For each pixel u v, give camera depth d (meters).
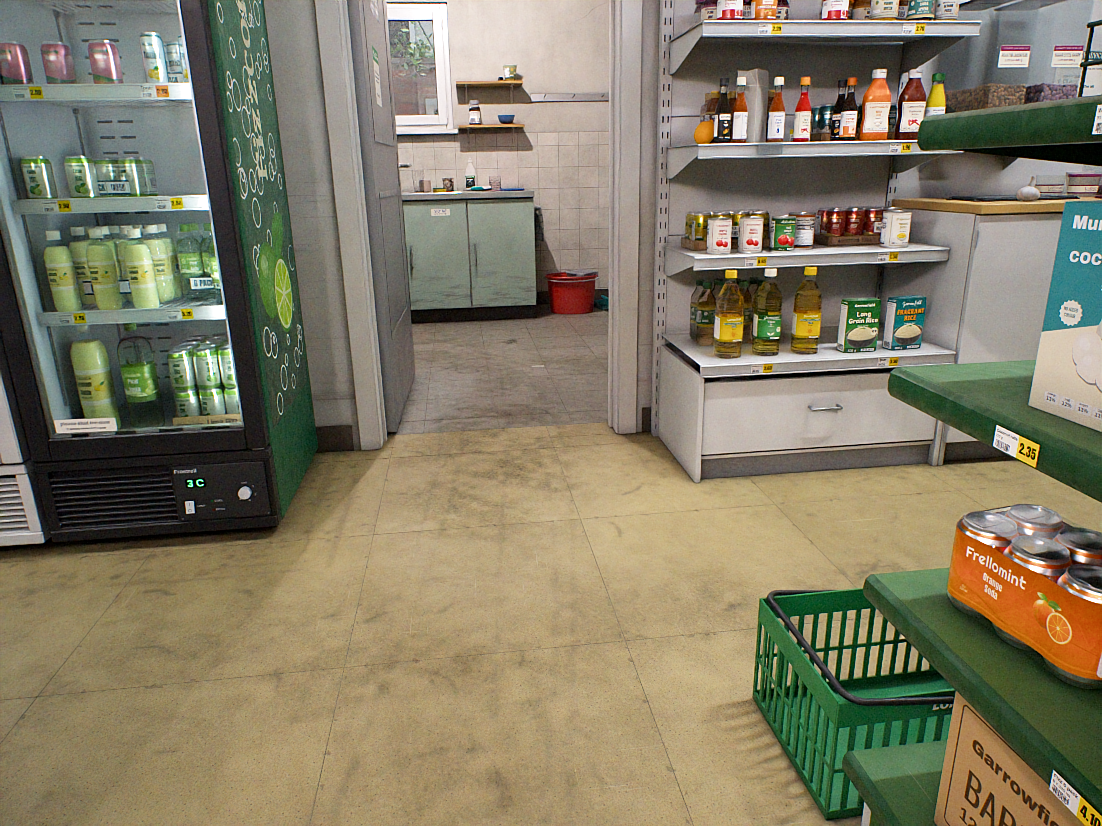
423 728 1.372
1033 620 0.794
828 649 1.421
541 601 1.769
